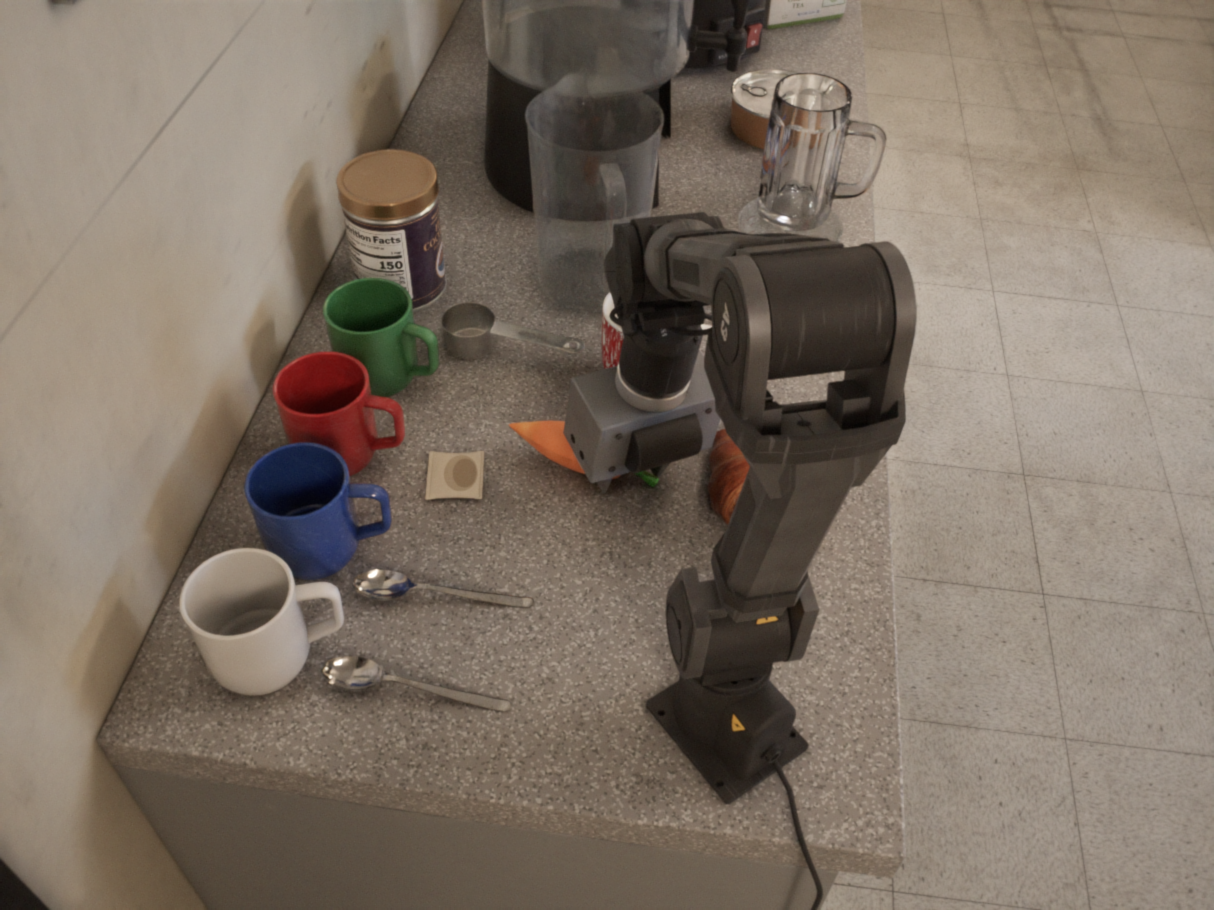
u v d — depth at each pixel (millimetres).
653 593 911
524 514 965
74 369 727
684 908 885
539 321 1140
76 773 788
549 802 784
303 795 824
